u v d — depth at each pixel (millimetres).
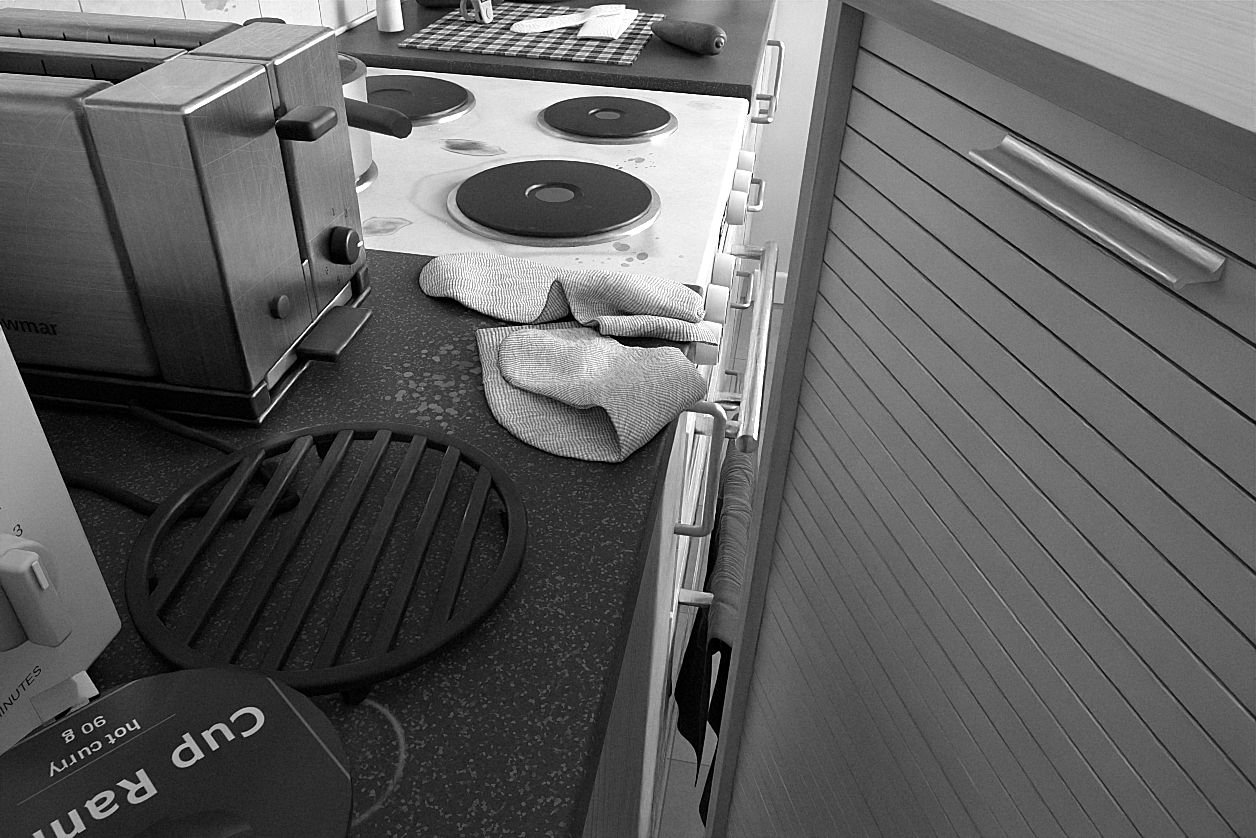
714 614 959
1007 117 361
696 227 808
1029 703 388
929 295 430
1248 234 263
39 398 521
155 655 373
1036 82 322
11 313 489
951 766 456
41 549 298
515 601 420
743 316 2551
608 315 632
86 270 466
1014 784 405
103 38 532
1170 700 311
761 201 1500
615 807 553
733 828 850
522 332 593
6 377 302
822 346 551
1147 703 321
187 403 507
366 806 335
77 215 448
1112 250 315
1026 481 374
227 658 366
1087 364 333
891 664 507
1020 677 392
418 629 405
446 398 554
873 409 496
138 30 530
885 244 465
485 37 1296
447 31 1319
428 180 880
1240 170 248
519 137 992
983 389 396
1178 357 292
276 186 498
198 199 434
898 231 451
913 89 424
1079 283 332
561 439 517
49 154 431
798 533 619
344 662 388
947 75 397
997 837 423
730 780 829
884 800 534
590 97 1094
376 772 346
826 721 608
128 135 420
